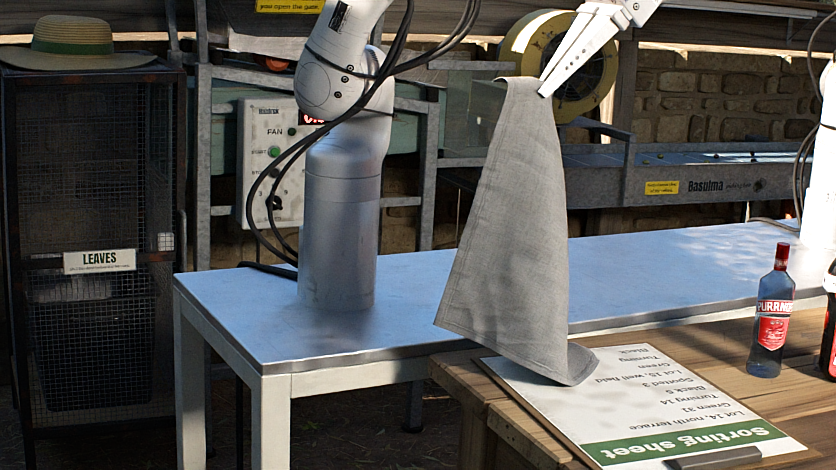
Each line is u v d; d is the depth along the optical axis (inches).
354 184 49.71
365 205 50.31
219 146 100.48
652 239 68.11
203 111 96.44
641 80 141.88
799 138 156.74
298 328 48.75
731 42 138.78
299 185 99.24
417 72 106.30
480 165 111.46
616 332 52.92
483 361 44.98
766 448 37.36
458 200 127.52
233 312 50.43
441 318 43.50
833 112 65.18
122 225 113.73
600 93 118.07
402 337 48.27
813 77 67.23
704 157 132.28
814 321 52.54
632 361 45.63
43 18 94.16
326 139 51.12
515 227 42.00
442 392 126.06
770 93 151.73
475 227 42.42
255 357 45.04
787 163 126.34
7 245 105.93
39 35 93.54
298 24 99.55
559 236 42.16
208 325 51.03
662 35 134.12
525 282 41.96
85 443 107.16
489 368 44.32
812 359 47.11
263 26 98.41
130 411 100.45
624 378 43.67
